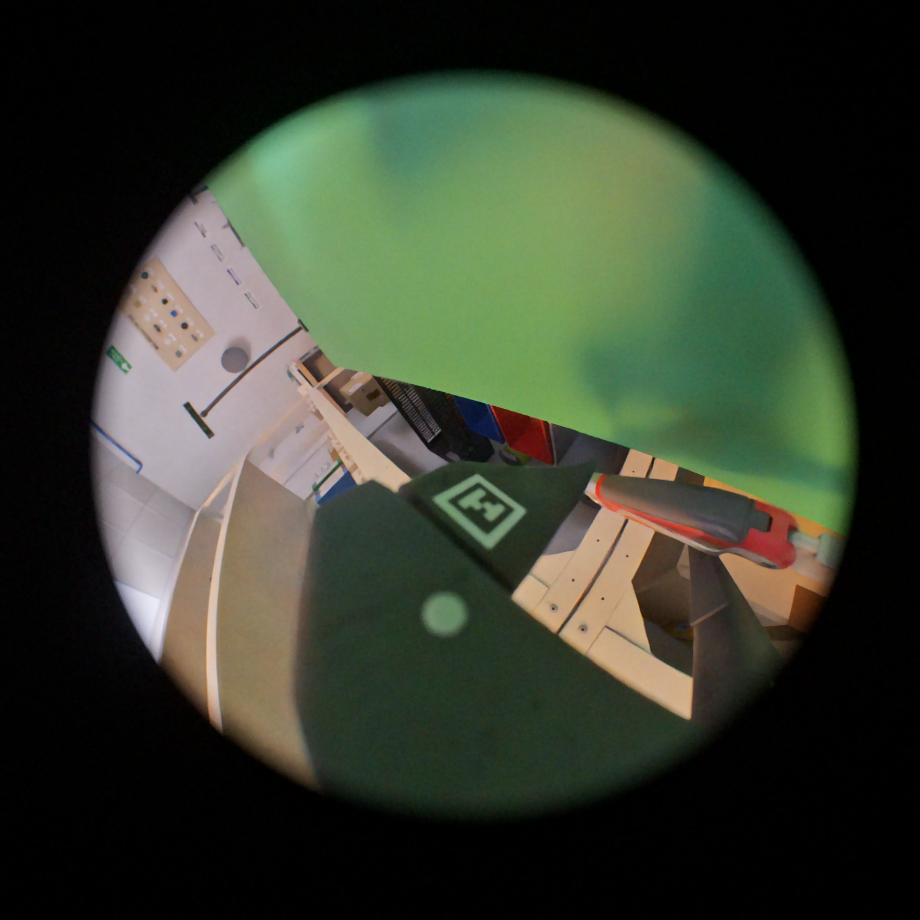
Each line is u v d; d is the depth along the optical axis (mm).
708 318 69
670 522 81
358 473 515
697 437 112
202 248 1293
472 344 203
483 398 266
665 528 84
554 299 119
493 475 70
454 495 57
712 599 54
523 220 90
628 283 84
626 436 158
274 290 2136
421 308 208
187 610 497
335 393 1841
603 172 52
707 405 95
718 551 61
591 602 178
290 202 173
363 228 158
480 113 50
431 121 60
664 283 73
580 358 139
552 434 491
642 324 94
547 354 155
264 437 1180
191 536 760
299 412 2960
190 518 1944
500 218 96
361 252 189
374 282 220
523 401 218
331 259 233
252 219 274
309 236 216
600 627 161
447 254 137
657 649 425
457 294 165
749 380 70
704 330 73
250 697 243
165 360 1457
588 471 102
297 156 106
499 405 254
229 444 2347
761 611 122
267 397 2570
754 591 136
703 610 55
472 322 180
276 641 440
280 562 762
